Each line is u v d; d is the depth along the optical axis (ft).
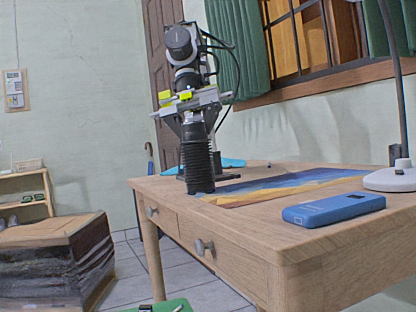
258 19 3.924
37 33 9.230
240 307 5.566
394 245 1.601
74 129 9.726
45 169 8.497
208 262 2.246
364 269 1.522
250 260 1.661
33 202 8.423
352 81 3.003
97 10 9.862
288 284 1.292
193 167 2.425
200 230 2.282
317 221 1.353
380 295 3.011
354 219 1.394
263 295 1.582
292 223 1.464
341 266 1.464
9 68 8.973
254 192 2.295
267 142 4.536
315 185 2.260
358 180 2.241
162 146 9.354
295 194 2.071
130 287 6.867
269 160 4.373
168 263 8.052
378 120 2.828
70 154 9.699
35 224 6.660
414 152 2.534
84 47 9.762
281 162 3.963
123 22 10.176
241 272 1.775
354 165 2.964
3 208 8.124
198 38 2.780
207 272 7.247
